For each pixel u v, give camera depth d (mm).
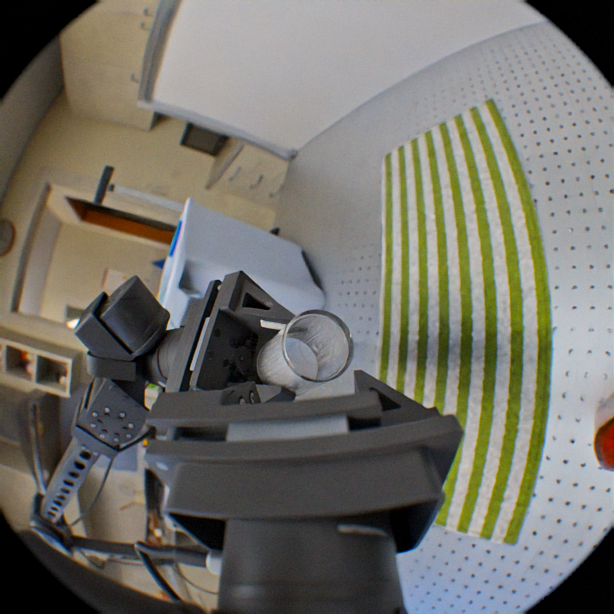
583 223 231
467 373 345
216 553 74
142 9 533
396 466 71
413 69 527
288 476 73
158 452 79
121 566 1130
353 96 687
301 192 906
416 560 304
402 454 75
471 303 362
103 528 1284
